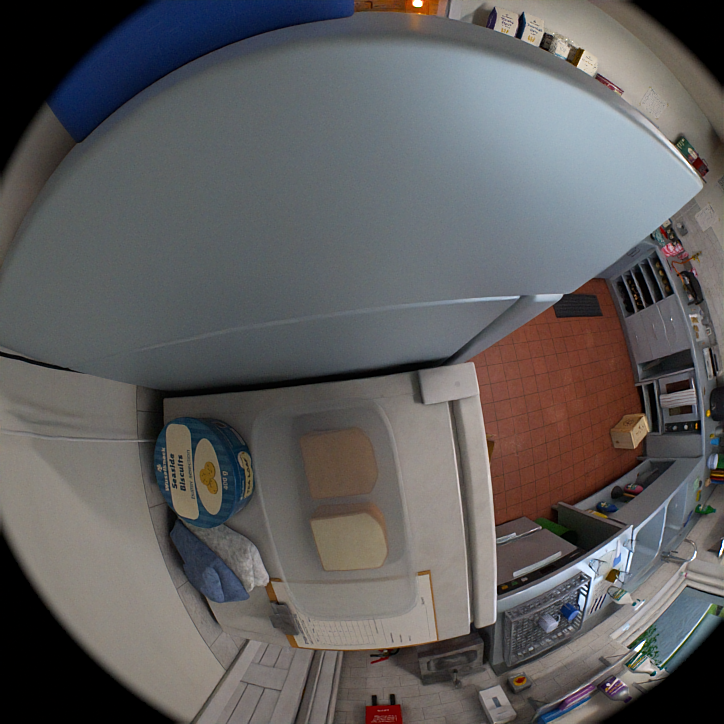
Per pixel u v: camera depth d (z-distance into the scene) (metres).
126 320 0.118
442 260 0.134
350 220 0.094
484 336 0.330
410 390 0.415
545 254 0.132
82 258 0.053
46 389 0.120
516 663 0.507
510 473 1.728
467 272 0.150
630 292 1.894
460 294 0.182
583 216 0.094
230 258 0.100
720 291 0.943
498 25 0.366
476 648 0.655
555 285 0.179
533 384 1.911
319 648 0.266
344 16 0.056
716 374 0.953
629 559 0.735
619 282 2.131
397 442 0.394
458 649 0.660
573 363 1.975
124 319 0.116
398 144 0.062
